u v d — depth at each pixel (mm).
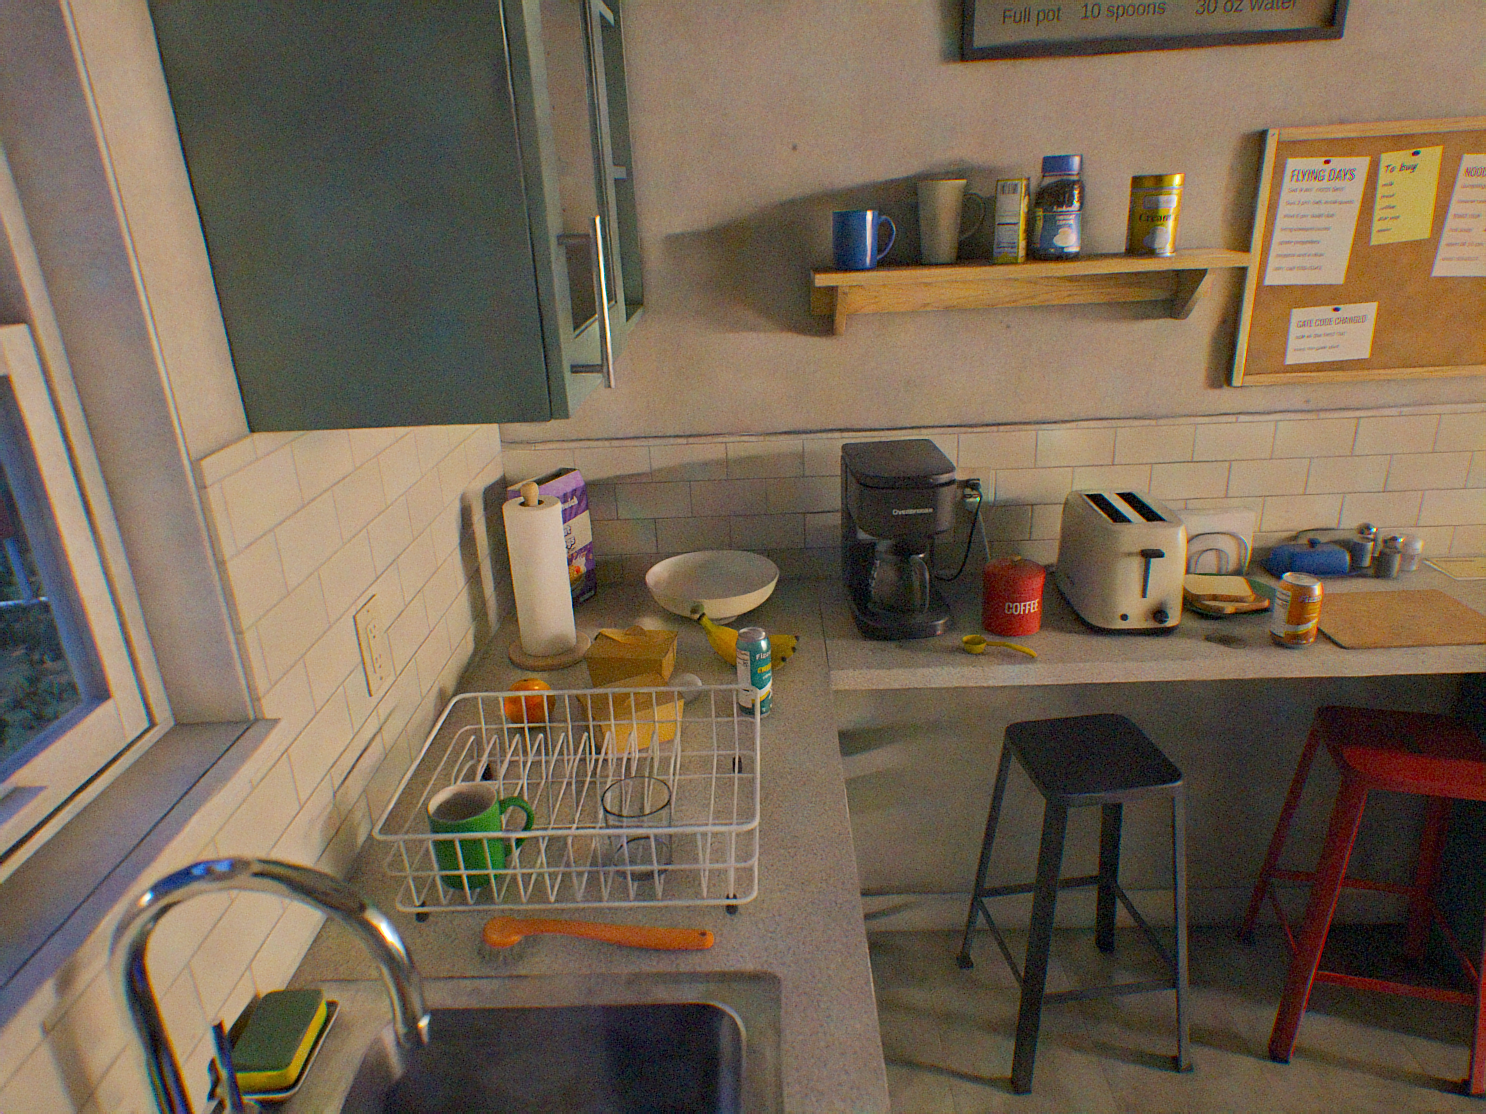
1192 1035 2021
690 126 1715
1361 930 2275
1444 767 1760
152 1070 700
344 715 1195
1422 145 1696
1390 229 1745
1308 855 2245
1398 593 1799
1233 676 1617
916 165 1731
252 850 980
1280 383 1840
